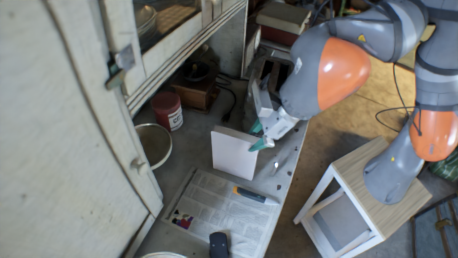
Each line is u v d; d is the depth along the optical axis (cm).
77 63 26.6
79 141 32.1
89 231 38.6
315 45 43.9
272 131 57.2
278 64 87.2
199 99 92.7
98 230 41.4
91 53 28.4
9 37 18.5
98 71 31.0
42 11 20.2
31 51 20.5
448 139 54.5
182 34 49.4
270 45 149.4
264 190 75.5
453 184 169.3
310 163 183.1
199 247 62.6
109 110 36.2
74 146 31.2
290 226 149.9
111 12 28.7
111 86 33.5
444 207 118.9
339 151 191.3
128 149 44.7
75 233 34.8
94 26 26.9
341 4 295.5
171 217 68.0
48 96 24.3
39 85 22.6
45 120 24.8
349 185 91.4
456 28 42.6
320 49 43.0
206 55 109.2
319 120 213.2
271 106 49.9
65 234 32.5
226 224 67.7
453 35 43.7
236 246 63.3
